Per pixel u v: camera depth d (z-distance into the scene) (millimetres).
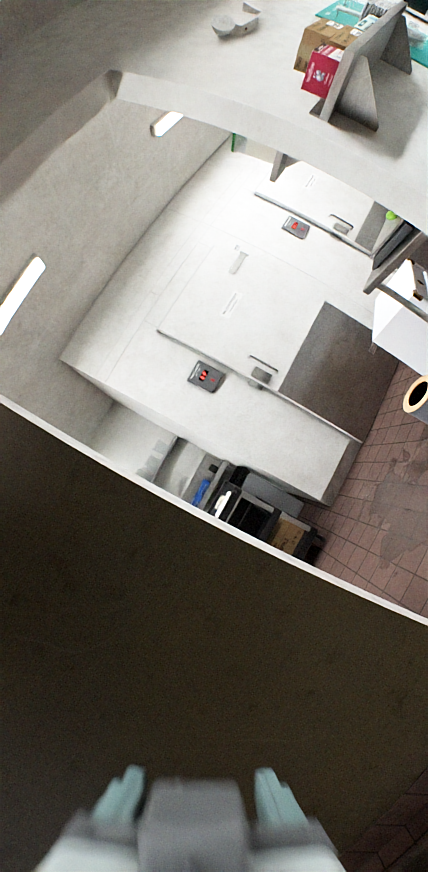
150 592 622
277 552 705
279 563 639
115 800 104
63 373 2917
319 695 627
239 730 613
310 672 630
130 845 65
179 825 60
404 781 623
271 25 748
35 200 1430
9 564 608
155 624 619
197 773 599
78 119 762
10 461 620
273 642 629
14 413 625
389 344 1848
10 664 593
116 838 68
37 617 605
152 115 1719
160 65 702
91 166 1619
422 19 838
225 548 635
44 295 2030
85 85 684
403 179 716
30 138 673
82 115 762
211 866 50
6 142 659
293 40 745
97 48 698
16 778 567
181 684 613
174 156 2326
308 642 633
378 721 630
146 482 721
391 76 759
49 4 634
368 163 722
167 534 631
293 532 2528
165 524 631
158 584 624
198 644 621
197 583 628
